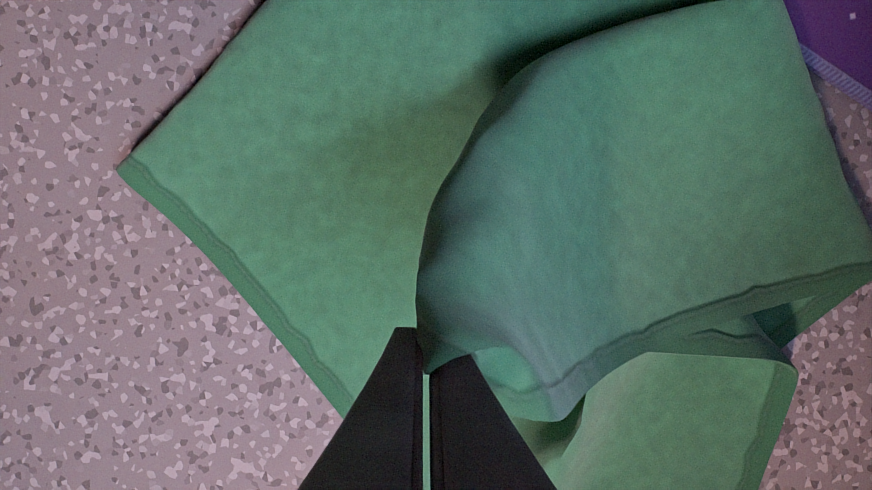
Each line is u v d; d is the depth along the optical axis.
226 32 0.176
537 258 0.135
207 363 0.182
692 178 0.171
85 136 0.177
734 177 0.173
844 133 0.182
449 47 0.170
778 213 0.175
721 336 0.166
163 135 0.168
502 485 0.067
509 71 0.173
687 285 0.167
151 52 0.176
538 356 0.113
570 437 0.165
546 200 0.142
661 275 0.166
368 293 0.180
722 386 0.183
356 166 0.177
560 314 0.136
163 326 0.181
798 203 0.175
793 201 0.175
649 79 0.160
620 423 0.180
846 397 0.187
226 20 0.176
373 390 0.084
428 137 0.173
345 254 0.179
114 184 0.178
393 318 0.181
